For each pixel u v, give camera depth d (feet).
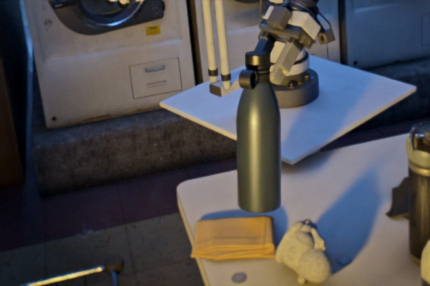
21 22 15.029
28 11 9.808
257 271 4.043
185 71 10.658
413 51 11.607
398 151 5.144
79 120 10.433
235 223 4.383
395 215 4.389
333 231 4.332
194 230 4.448
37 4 9.856
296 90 5.615
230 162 10.678
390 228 4.317
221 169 10.511
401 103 11.317
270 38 4.405
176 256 8.707
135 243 9.011
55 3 9.211
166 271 8.460
